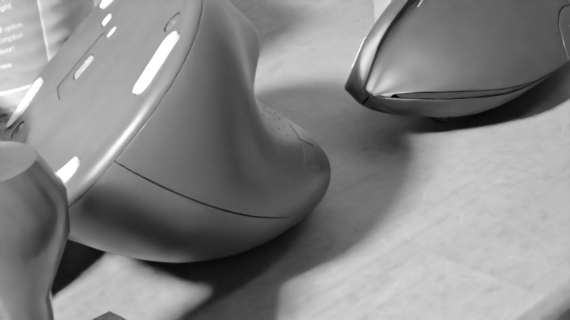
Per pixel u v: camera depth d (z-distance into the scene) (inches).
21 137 15.85
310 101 19.53
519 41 17.86
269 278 15.29
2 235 11.28
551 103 18.59
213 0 14.27
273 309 14.70
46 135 15.02
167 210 13.38
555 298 14.32
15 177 11.38
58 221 11.66
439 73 17.21
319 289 14.96
